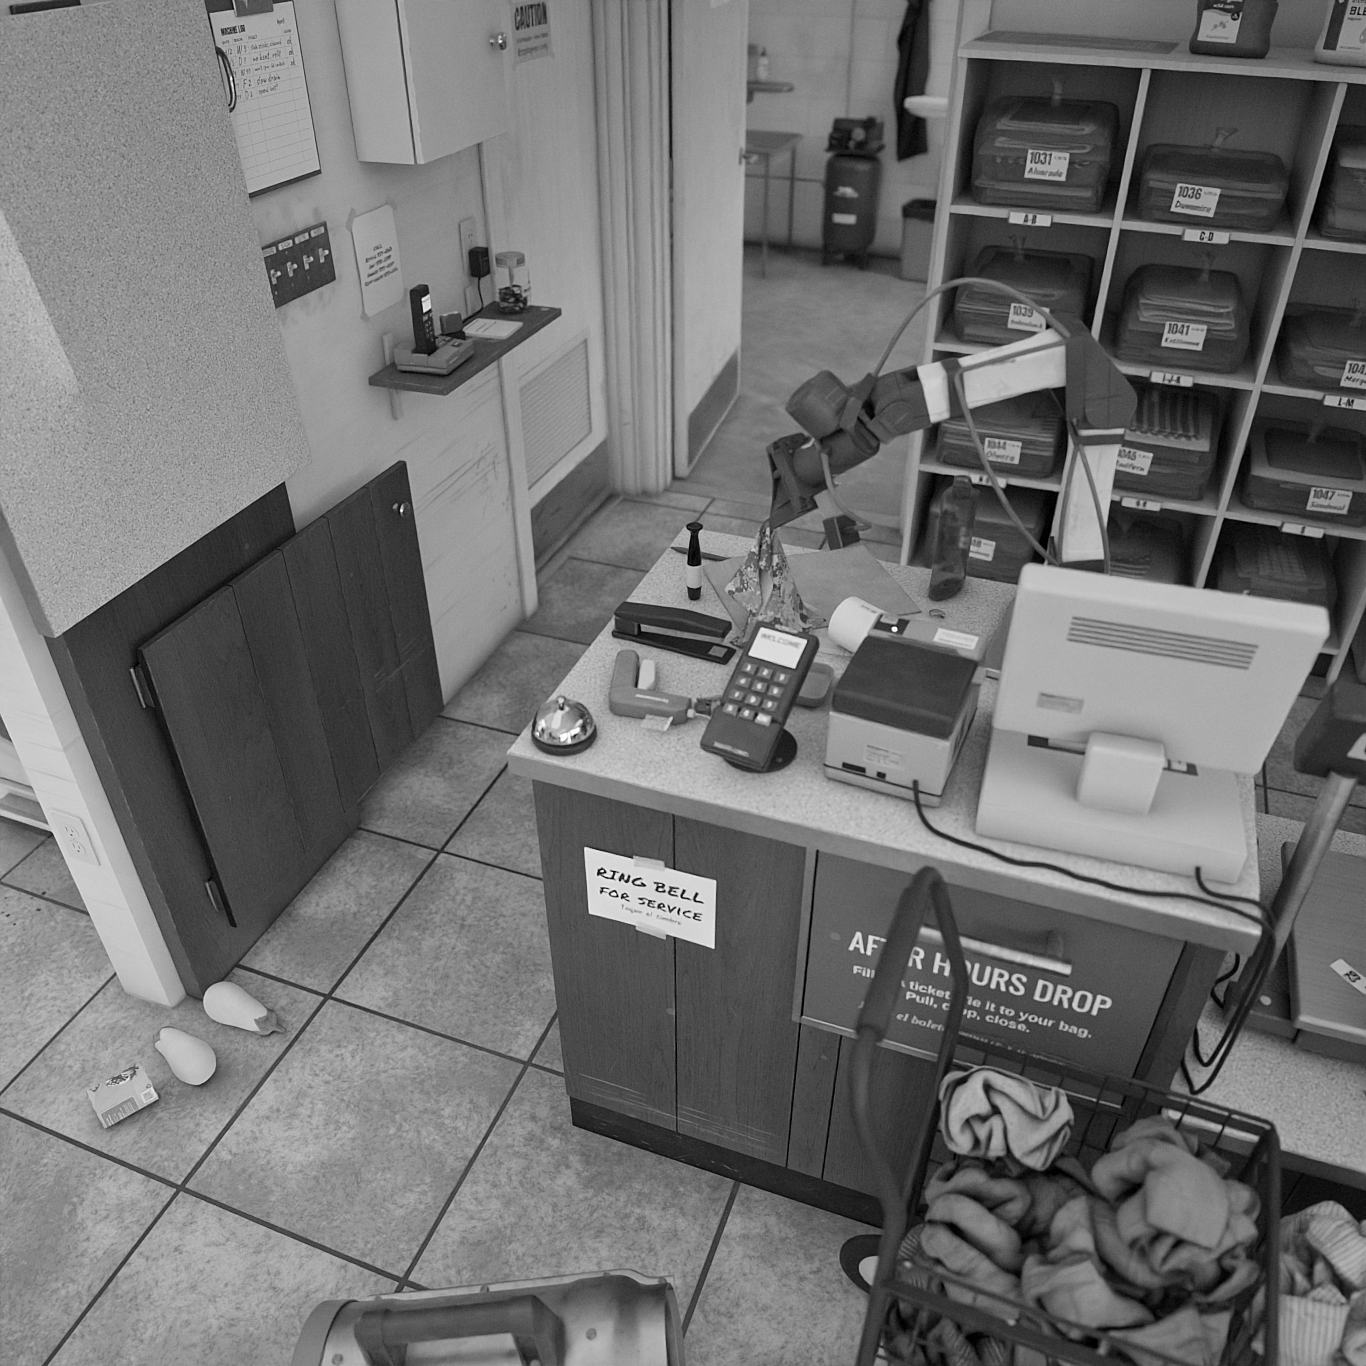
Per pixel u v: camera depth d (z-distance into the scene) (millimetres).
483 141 2607
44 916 2430
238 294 1896
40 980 2287
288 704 2230
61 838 2002
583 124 3257
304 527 2316
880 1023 1008
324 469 2338
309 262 2148
